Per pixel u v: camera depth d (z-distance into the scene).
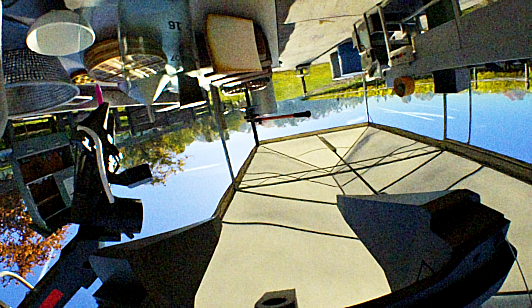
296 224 1.986
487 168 1.406
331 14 1.913
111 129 0.282
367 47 2.130
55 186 1.849
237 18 0.299
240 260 1.413
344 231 1.982
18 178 1.205
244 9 0.277
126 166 9.687
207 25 0.264
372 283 1.248
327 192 3.035
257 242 1.623
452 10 1.148
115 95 0.507
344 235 1.901
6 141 1.129
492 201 1.043
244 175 3.256
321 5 1.667
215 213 1.850
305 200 2.614
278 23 2.035
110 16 0.176
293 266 1.365
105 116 0.231
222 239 1.686
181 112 5.070
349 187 3.124
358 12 1.870
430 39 1.077
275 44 0.509
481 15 0.556
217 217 0.121
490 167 1.348
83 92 0.382
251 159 4.122
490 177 1.284
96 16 0.161
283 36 2.534
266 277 1.243
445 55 0.976
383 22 1.663
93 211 0.192
